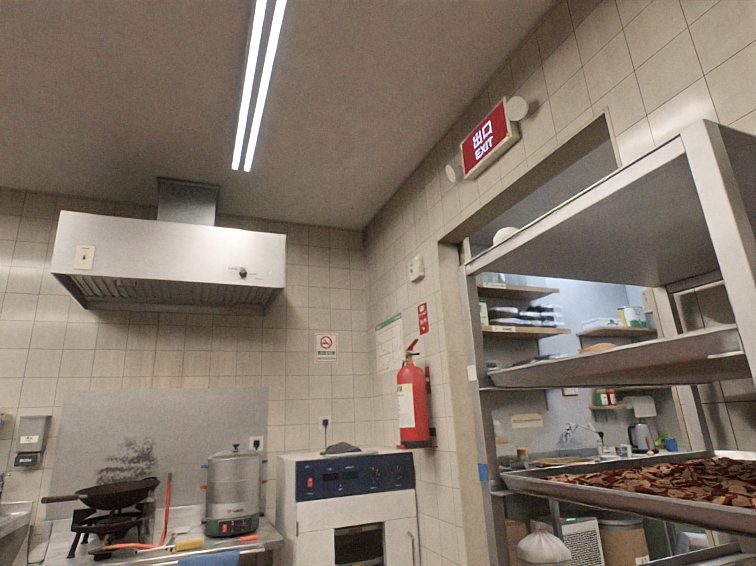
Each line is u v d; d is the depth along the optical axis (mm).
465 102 2019
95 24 1543
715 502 511
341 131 2176
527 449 3298
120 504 1994
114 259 2011
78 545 2064
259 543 1946
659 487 619
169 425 2469
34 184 2498
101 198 2681
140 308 2582
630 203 633
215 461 2164
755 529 407
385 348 2753
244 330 2780
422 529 2180
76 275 2095
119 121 2029
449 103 2020
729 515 426
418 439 2040
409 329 2464
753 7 972
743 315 409
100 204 2679
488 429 771
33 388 2293
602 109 1332
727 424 965
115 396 2413
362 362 3012
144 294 2455
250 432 2614
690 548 1957
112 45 1630
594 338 3886
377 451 2310
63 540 2147
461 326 2139
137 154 2275
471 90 1946
